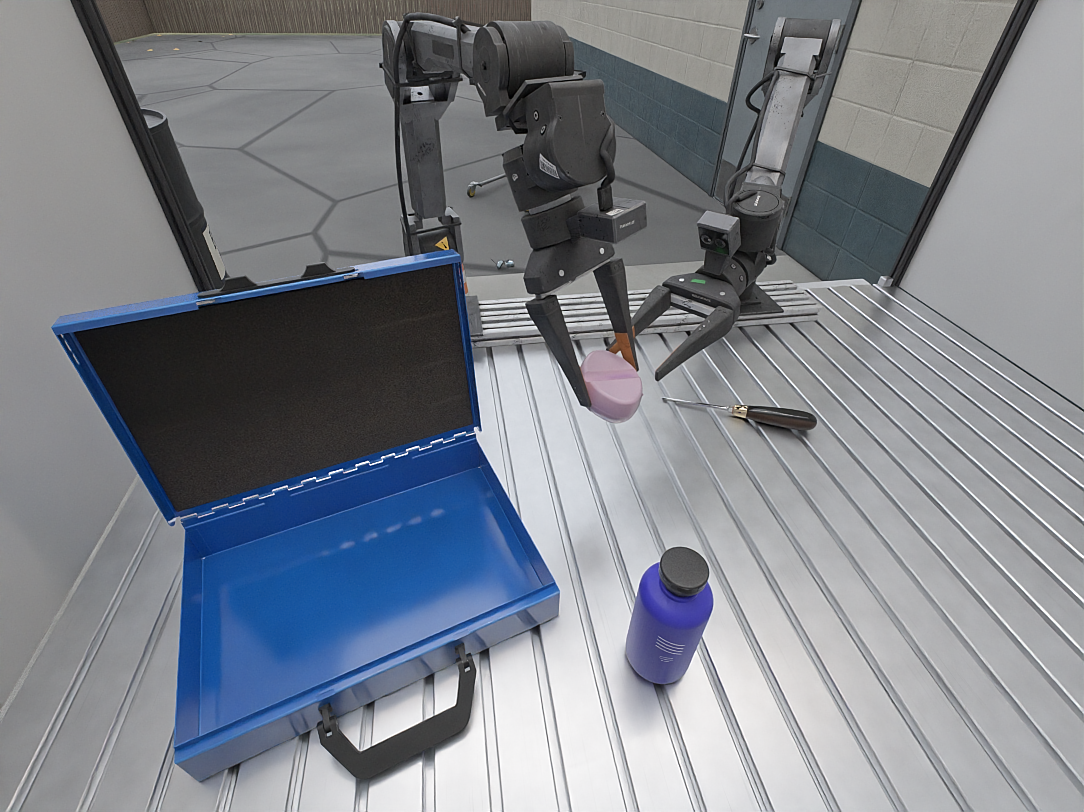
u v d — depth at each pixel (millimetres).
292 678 486
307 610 538
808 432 764
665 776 432
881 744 453
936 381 867
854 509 667
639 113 5066
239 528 582
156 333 449
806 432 764
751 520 638
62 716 466
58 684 479
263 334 488
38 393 534
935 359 917
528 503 652
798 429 757
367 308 519
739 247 643
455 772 432
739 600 555
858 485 685
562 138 392
